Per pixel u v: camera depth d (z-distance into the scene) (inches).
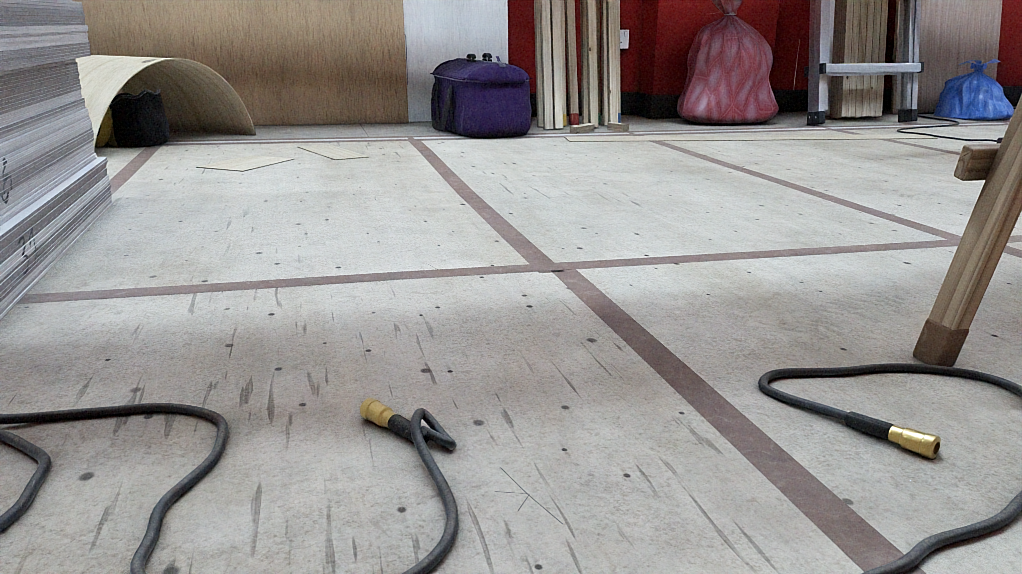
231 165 101.02
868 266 61.56
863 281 57.93
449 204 81.29
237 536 28.63
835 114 157.11
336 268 59.76
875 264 62.09
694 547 28.25
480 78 124.44
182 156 107.92
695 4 153.21
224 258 61.98
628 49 159.95
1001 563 27.71
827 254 64.69
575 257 63.21
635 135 133.22
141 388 40.03
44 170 61.90
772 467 33.38
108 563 27.20
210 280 56.70
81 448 34.42
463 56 148.68
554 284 56.59
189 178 93.05
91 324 48.34
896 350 45.65
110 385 40.33
